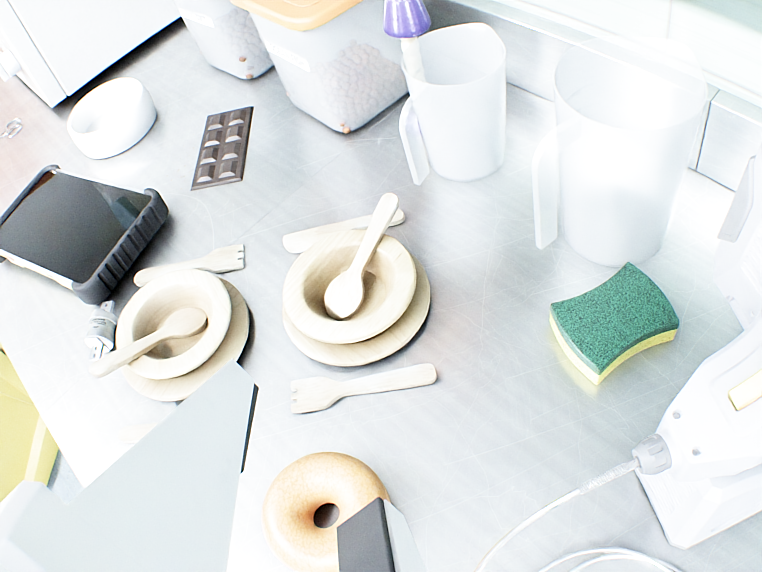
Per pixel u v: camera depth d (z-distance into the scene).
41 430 1.519
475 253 0.574
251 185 0.689
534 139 0.642
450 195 0.621
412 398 0.505
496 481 0.451
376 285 0.562
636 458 0.301
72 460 0.533
